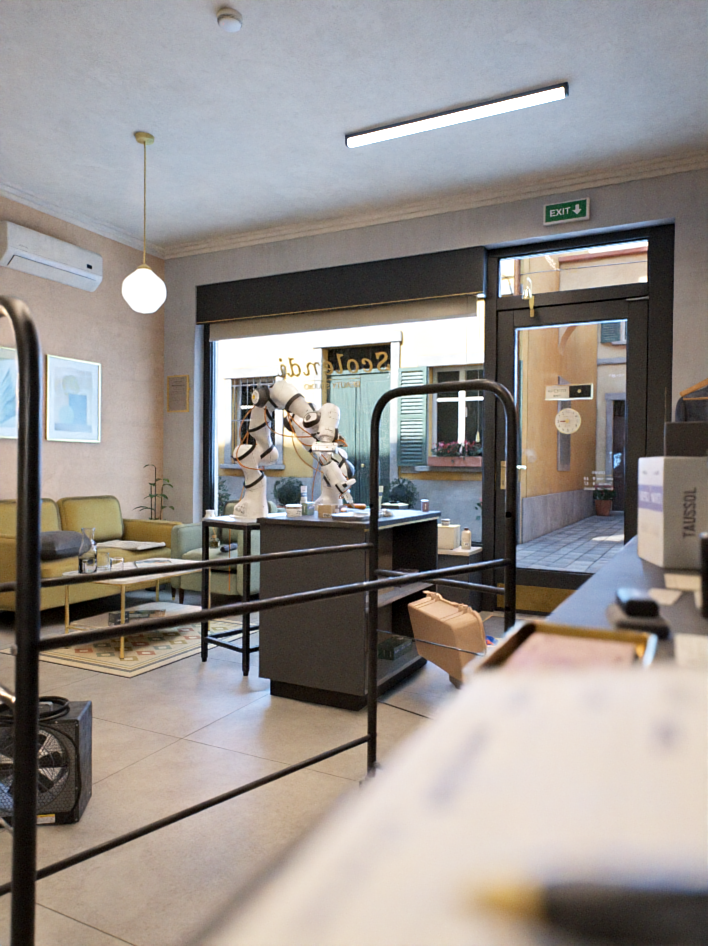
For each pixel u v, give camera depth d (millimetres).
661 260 4393
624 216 4380
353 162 4312
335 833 116
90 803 2091
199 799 2119
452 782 129
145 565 4072
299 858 137
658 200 4291
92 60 3270
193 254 5950
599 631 487
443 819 115
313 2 2843
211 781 2239
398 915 89
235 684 3225
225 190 4772
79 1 2860
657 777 119
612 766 126
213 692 3110
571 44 3107
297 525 2979
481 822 111
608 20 2943
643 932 70
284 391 3335
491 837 106
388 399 2040
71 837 1903
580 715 157
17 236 4598
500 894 79
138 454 5865
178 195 4872
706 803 107
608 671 192
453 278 4914
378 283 5184
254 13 2916
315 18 2942
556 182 4528
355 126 3859
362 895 95
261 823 1981
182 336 6029
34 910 902
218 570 4836
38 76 3412
